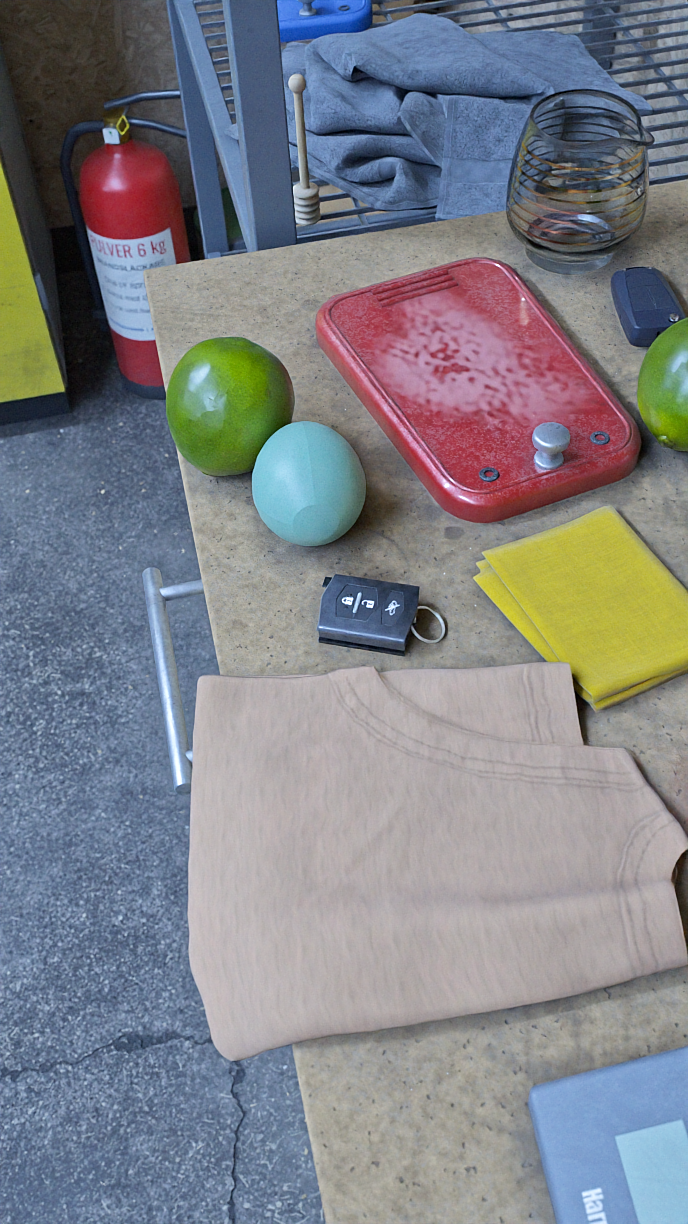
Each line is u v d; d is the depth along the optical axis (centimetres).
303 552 64.0
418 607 59.9
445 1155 44.3
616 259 79.8
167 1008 141.2
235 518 65.9
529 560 62.0
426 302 75.0
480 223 83.2
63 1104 134.6
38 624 180.0
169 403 64.6
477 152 91.4
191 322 77.4
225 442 63.5
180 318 77.7
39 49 205.6
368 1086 46.0
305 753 54.8
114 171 182.2
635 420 69.5
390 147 92.5
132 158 182.9
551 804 52.5
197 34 112.6
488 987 47.1
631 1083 43.1
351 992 46.9
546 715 55.8
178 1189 128.4
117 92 213.9
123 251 189.1
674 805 53.2
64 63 208.2
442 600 61.4
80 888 151.7
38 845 155.9
